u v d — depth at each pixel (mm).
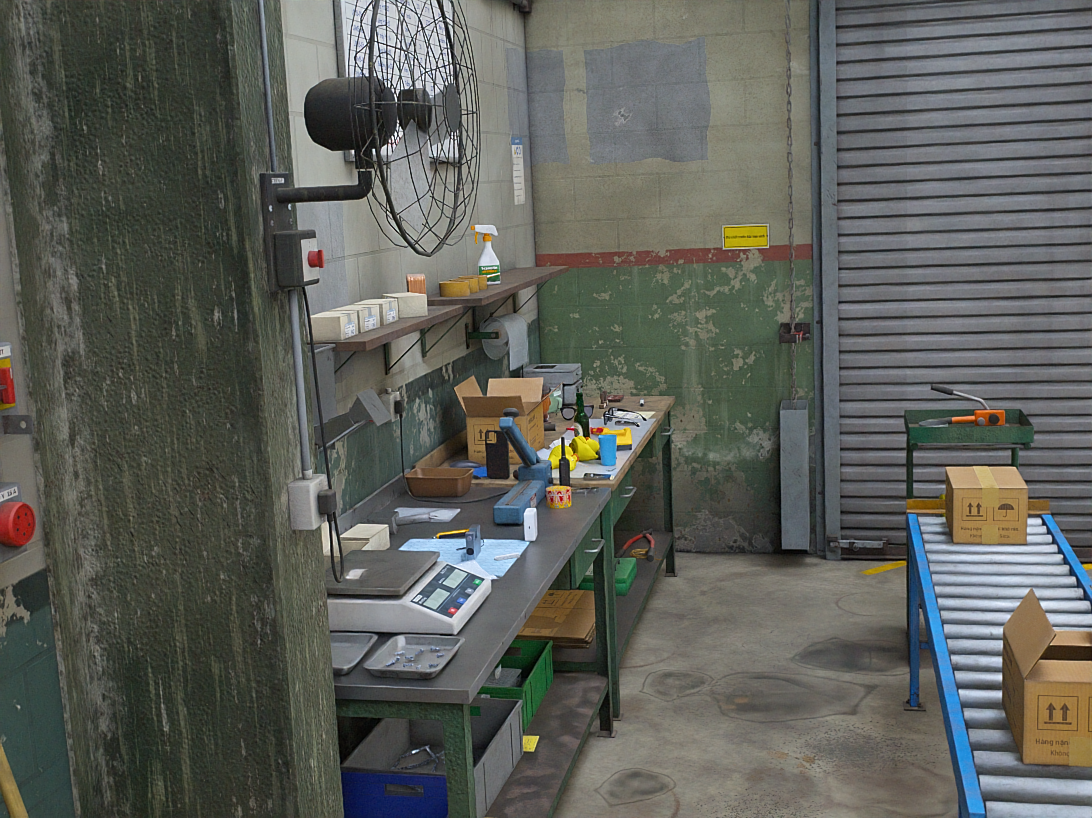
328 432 2970
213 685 2465
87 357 2402
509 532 3740
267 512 2379
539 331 6336
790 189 5970
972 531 4102
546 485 4108
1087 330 5761
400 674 2658
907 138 5770
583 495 4136
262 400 2238
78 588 2463
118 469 2428
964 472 4286
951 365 5900
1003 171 5710
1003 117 5672
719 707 4504
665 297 6178
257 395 2343
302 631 2383
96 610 2491
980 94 5681
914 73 5718
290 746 2343
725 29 5910
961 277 5823
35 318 2340
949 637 3383
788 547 5985
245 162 2172
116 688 2511
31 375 2326
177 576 2441
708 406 6224
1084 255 5699
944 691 2964
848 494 6097
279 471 2292
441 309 4068
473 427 4643
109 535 2457
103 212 2345
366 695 2639
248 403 2349
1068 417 5844
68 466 2435
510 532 3740
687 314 6169
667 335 6207
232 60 2144
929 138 5751
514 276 5346
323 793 2472
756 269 6065
